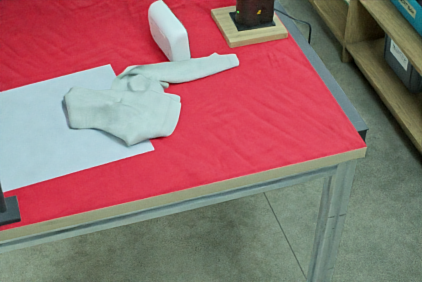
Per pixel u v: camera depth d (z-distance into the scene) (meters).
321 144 1.499
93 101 1.546
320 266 1.760
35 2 1.870
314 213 2.433
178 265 2.279
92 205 1.378
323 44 3.103
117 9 1.844
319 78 1.651
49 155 1.471
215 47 1.730
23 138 1.506
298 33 1.779
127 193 1.400
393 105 2.673
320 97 1.604
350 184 1.579
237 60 1.675
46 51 1.718
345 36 2.923
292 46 1.736
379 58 2.874
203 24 1.797
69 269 2.262
